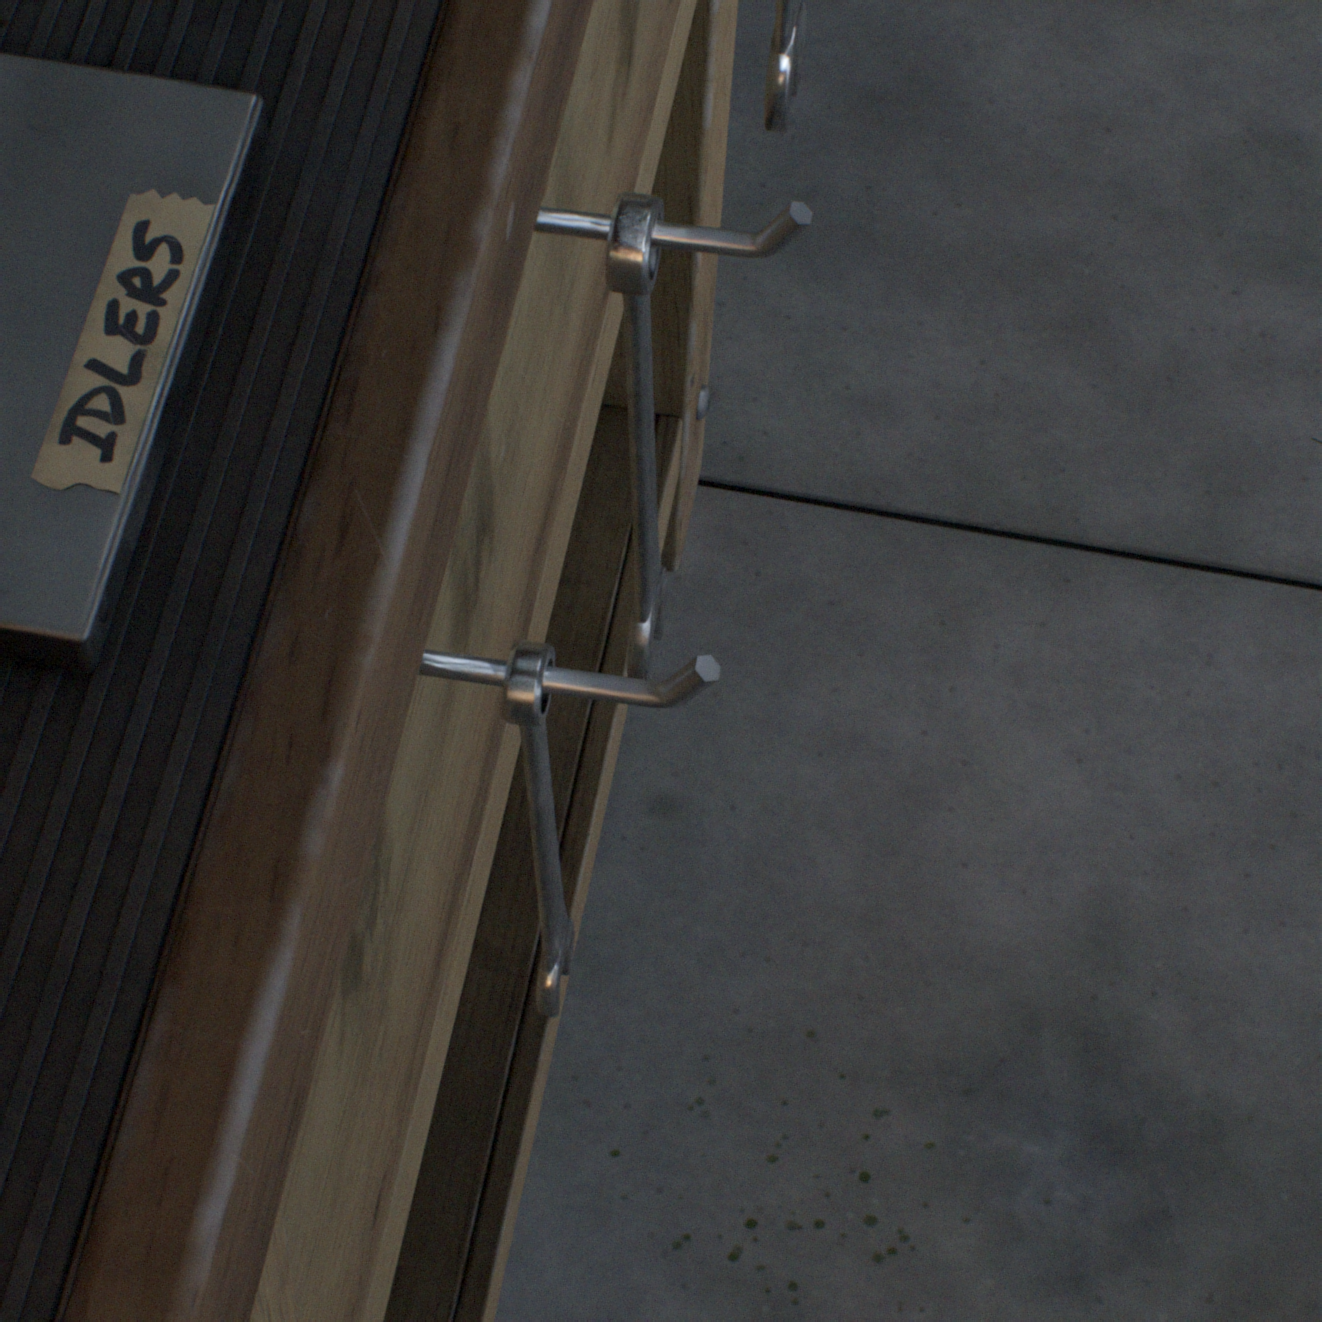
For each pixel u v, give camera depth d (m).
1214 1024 1.437
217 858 0.457
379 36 0.541
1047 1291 1.368
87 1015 0.444
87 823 0.460
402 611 0.498
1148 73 1.737
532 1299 1.360
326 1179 0.720
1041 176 1.697
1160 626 1.549
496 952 1.296
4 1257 0.425
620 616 1.383
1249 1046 1.432
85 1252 0.426
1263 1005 1.443
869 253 1.666
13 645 0.467
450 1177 1.244
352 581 0.482
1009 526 1.578
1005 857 1.479
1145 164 1.703
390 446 0.495
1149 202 1.689
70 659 0.467
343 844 0.479
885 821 1.487
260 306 0.509
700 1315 1.358
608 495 1.417
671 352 1.401
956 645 1.540
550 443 0.917
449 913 0.869
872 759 1.505
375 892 0.719
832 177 1.692
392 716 0.507
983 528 1.583
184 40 0.539
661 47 1.042
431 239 0.517
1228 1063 1.427
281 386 0.501
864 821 1.487
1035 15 1.757
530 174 0.560
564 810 1.332
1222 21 1.759
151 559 0.484
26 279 0.496
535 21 0.544
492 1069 1.269
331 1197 0.733
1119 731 1.517
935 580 1.559
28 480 0.476
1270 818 1.494
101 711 0.470
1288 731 1.519
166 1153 0.433
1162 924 1.463
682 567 1.559
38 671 0.473
